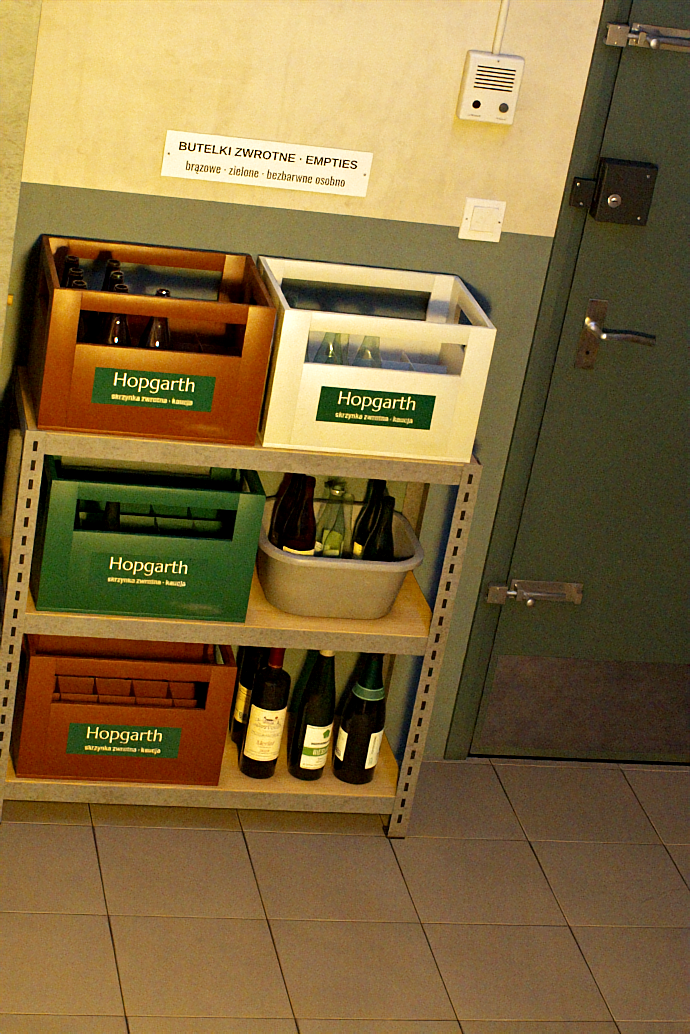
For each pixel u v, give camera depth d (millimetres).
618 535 4719
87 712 4275
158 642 4570
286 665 4691
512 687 4830
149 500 4107
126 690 4523
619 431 4611
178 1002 3908
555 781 4854
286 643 4280
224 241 4257
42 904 4109
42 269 4124
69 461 4390
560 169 4329
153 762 4353
